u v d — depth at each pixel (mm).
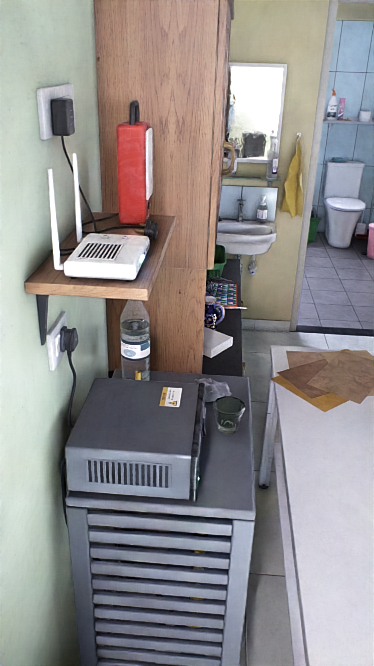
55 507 1274
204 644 1360
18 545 1038
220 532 1184
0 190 858
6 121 865
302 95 3335
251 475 1250
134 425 1195
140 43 1372
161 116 1444
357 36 5462
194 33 1353
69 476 1155
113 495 1181
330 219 5789
